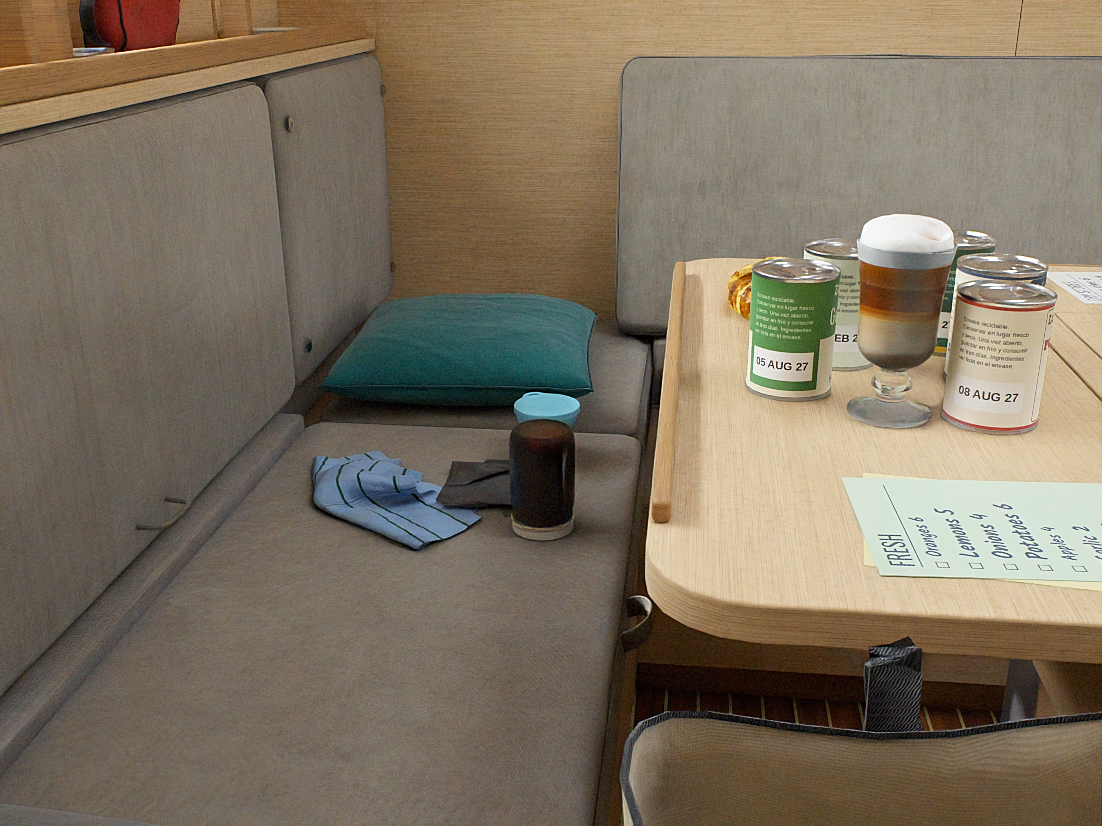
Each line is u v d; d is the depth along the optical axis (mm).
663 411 934
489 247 2204
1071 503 806
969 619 668
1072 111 1892
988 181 1923
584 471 1515
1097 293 1338
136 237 1179
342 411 1741
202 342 1348
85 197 1080
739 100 1952
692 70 1957
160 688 1057
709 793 556
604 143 2109
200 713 1023
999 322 899
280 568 1269
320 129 1744
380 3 2069
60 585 1057
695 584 703
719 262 1491
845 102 1932
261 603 1199
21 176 981
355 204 1937
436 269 2232
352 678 1074
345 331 1924
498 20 2055
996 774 534
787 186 1961
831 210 1959
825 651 1757
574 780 938
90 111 1121
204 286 1347
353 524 1370
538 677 1071
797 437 926
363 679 1074
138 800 912
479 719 1013
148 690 1054
